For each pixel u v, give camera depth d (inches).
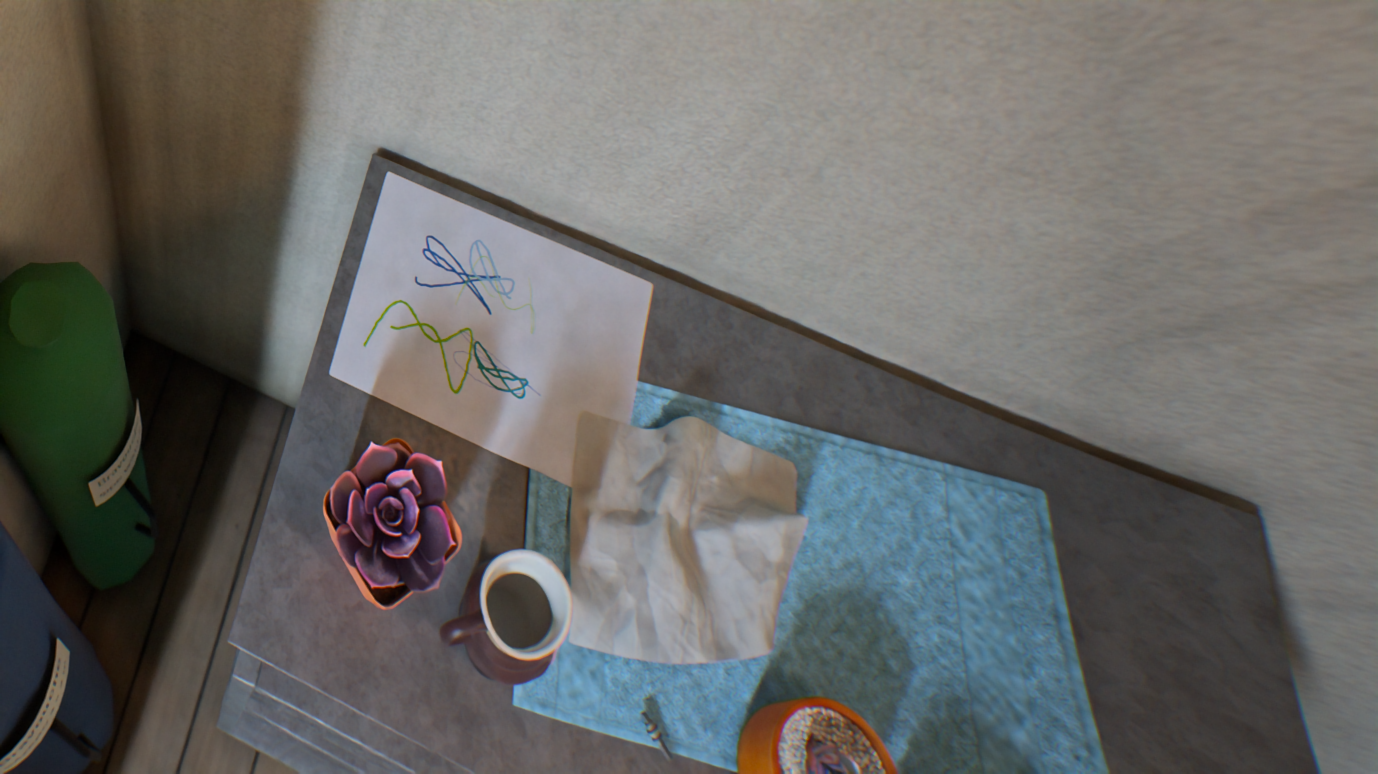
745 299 43.39
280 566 39.75
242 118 49.73
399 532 35.78
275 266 61.08
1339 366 34.25
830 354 42.16
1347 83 27.42
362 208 45.01
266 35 43.69
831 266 39.36
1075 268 34.39
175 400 79.44
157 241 65.95
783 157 36.06
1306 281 32.12
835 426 41.11
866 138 33.72
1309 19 26.41
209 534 75.82
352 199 51.13
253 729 62.76
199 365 80.39
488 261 43.96
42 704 43.44
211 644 73.13
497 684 38.08
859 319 41.07
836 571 39.00
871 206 35.99
